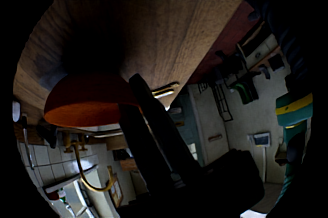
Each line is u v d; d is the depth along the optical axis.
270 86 1.334
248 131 1.954
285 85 1.026
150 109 0.099
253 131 1.818
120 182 1.401
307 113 0.104
